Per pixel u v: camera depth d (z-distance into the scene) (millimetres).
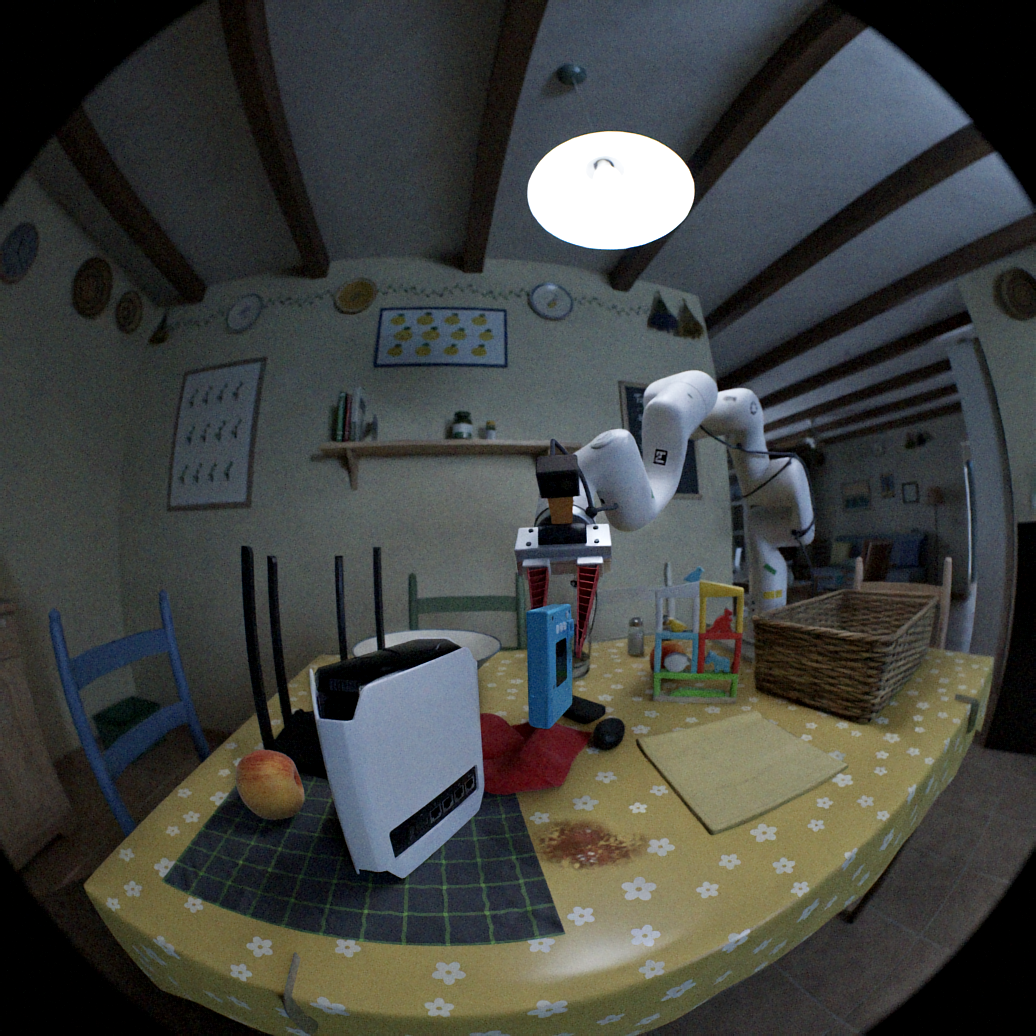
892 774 203
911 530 3530
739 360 2764
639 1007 94
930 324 1330
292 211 1036
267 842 210
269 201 1008
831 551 5214
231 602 1429
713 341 2512
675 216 625
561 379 1758
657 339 1876
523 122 855
